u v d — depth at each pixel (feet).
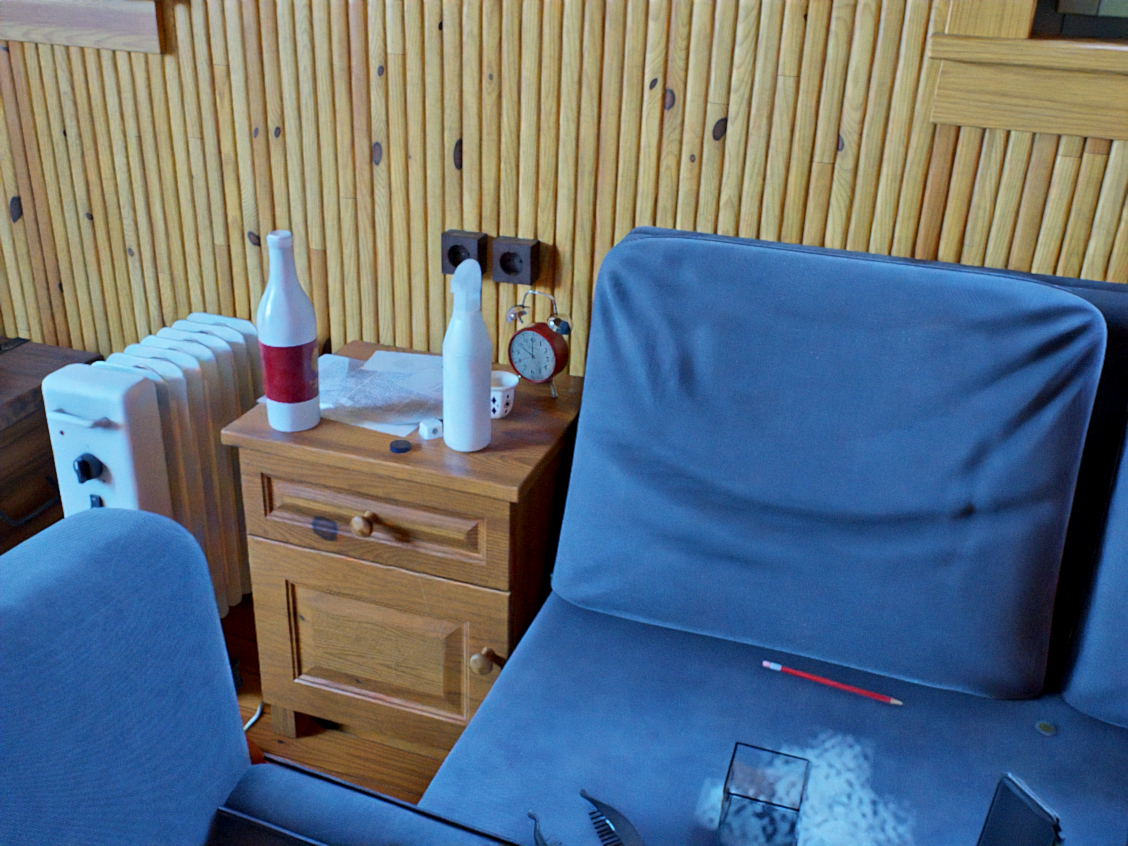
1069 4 4.810
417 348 6.399
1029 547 4.321
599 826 3.812
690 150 5.451
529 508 5.255
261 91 6.071
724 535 4.552
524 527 5.231
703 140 5.427
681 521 4.612
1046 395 4.249
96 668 2.634
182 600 2.891
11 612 2.545
